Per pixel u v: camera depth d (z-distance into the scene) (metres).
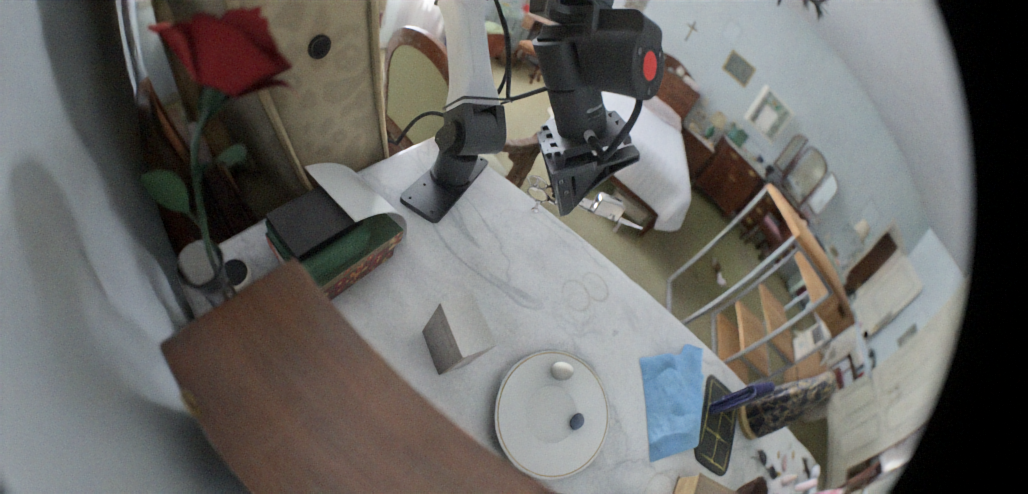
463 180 0.475
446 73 0.763
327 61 0.302
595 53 0.197
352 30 0.298
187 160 0.819
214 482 0.078
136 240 0.204
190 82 0.860
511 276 0.407
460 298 0.272
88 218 0.106
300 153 0.359
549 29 0.245
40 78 0.053
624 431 0.270
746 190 2.424
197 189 0.122
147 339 0.124
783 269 2.456
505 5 3.478
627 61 0.174
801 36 1.378
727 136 2.530
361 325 0.306
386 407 0.102
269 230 0.268
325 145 0.387
